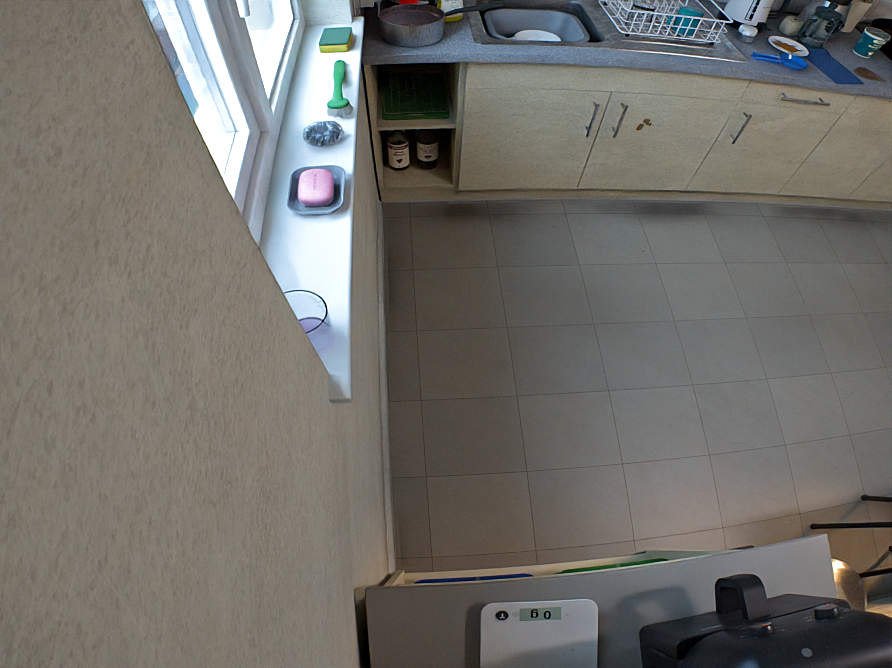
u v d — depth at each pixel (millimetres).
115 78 196
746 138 1817
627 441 1776
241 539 330
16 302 145
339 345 776
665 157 1943
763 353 1941
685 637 584
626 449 1762
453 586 768
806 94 1566
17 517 131
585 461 1743
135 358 224
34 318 154
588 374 1898
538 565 1531
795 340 1970
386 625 735
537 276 2099
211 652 241
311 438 600
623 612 742
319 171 894
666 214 2272
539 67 1517
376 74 1857
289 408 510
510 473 1724
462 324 1992
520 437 1784
